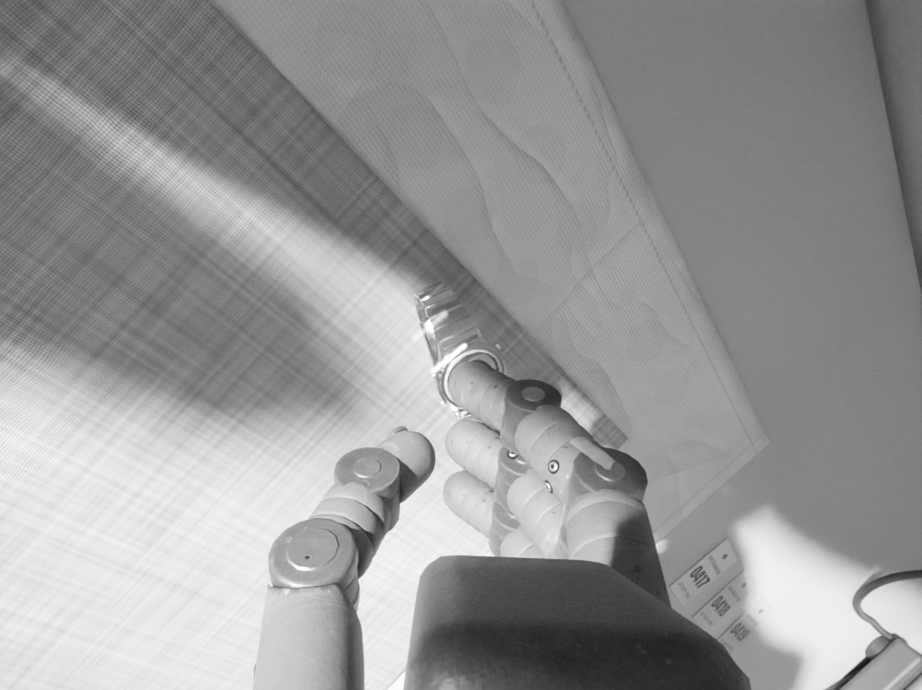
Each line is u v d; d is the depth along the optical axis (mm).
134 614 269
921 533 535
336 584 143
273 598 141
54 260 204
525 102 245
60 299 210
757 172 307
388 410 277
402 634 336
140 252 213
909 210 373
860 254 361
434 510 310
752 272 333
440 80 230
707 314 329
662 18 256
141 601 267
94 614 261
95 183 200
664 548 402
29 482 230
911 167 350
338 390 263
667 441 359
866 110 318
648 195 285
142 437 239
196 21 193
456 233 257
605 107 259
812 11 282
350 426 272
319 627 131
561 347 302
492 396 165
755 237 324
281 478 270
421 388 279
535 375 300
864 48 302
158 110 199
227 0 196
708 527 411
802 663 547
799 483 432
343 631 133
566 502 141
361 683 129
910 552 541
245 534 274
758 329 353
